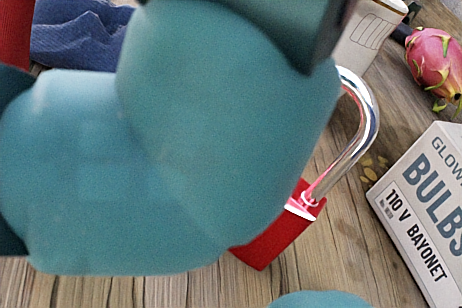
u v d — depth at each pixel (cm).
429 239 18.2
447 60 36.8
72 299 11.1
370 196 21.6
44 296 10.7
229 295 13.9
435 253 17.8
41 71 17.5
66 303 10.9
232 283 14.4
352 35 21.7
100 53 17.5
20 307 10.0
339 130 26.3
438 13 62.6
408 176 19.5
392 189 20.3
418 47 39.9
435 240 17.9
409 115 35.0
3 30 8.2
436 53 37.6
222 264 14.8
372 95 10.8
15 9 8.0
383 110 32.6
